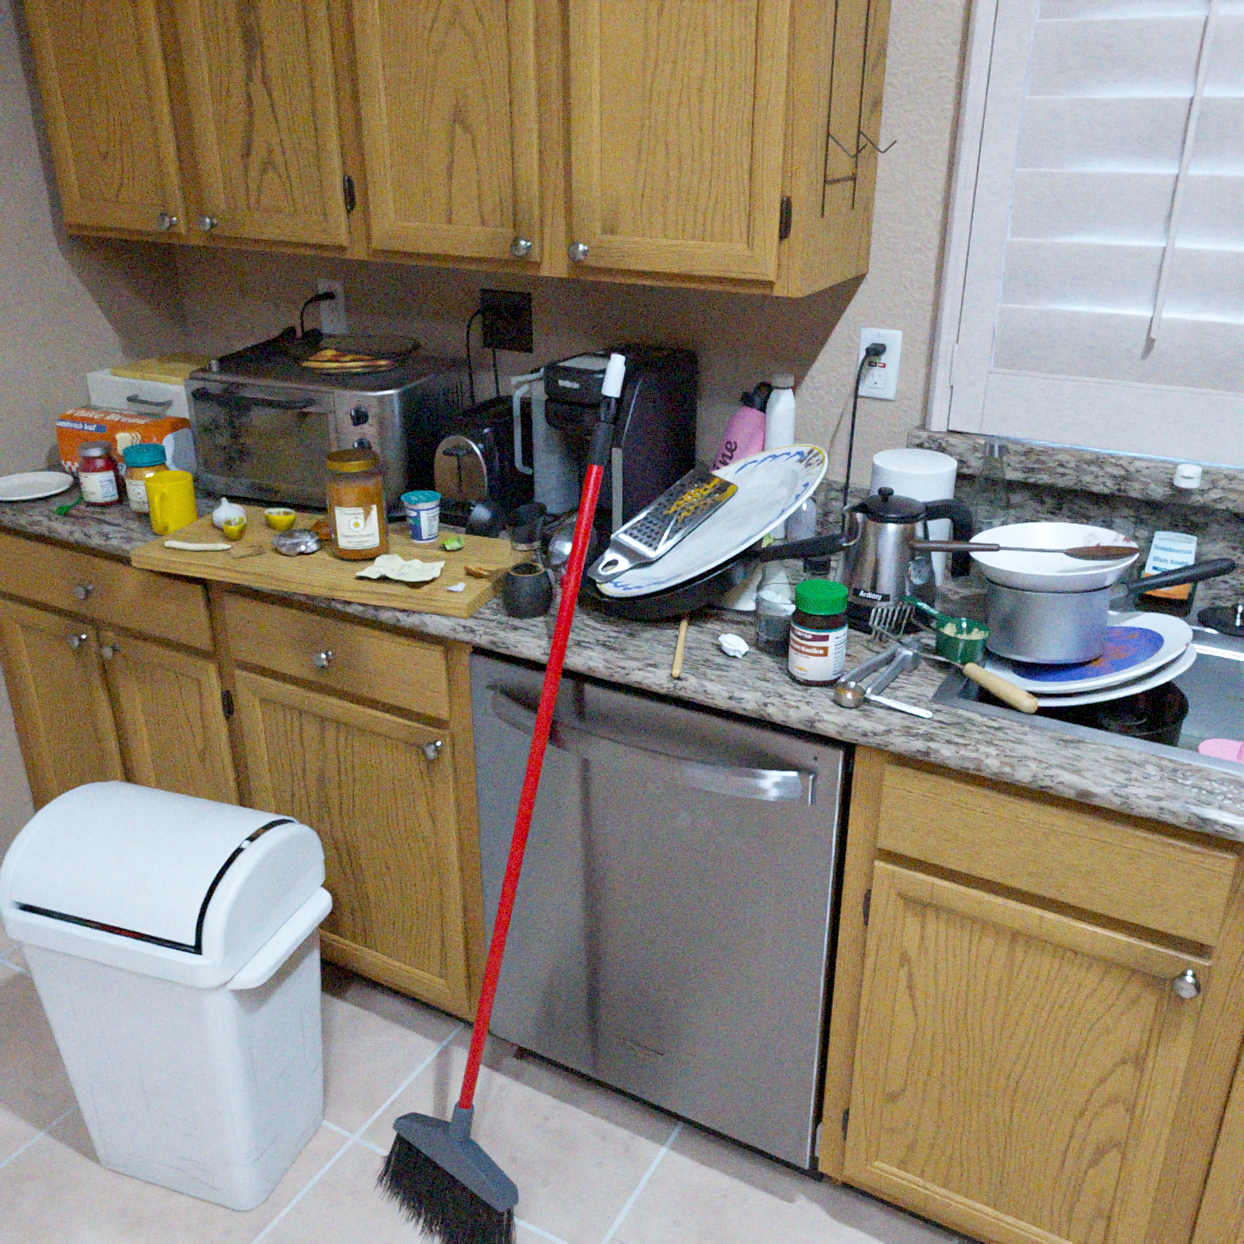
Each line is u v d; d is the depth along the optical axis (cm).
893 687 160.1
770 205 165.4
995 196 178.1
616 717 171.5
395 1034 227.8
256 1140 187.3
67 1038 186.3
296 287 255.2
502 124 182.1
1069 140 171.6
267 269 257.3
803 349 204.8
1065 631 159.6
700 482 192.7
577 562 165.5
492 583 186.9
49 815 182.2
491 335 224.1
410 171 193.2
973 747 145.8
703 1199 194.4
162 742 230.8
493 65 179.4
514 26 174.5
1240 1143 147.5
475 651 181.8
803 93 160.0
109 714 235.6
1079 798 140.3
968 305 185.5
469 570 186.9
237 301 264.9
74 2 215.1
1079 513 189.9
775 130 161.4
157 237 227.6
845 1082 178.2
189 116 213.1
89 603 224.6
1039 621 160.0
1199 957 142.2
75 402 254.3
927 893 156.7
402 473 214.9
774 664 166.3
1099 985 150.2
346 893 219.5
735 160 166.5
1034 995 155.4
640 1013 191.0
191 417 223.3
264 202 210.2
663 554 186.0
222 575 193.4
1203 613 180.0
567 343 227.3
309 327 257.4
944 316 187.5
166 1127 188.2
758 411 206.6
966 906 154.5
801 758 158.5
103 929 179.0
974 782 150.0
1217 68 160.3
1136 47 163.4
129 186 224.7
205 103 207.9
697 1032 186.2
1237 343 169.9
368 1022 230.7
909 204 187.9
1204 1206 153.2
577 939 192.0
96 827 178.0
